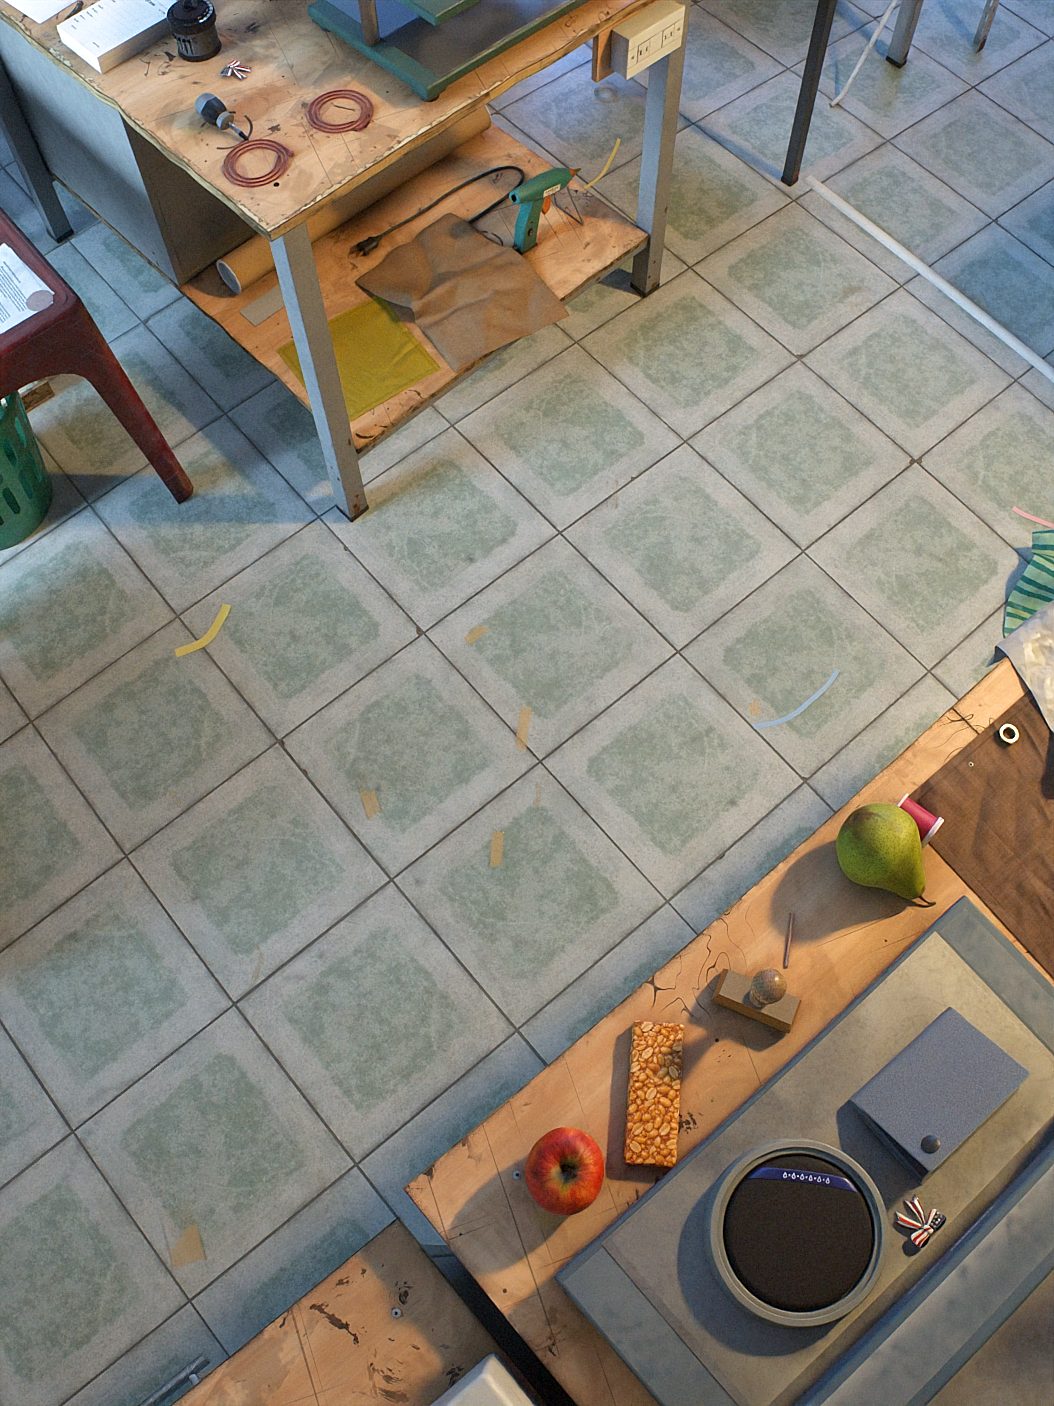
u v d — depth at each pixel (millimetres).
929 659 2078
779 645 2089
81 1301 1678
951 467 2235
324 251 2222
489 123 2313
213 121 1536
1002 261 2441
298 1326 1008
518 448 2249
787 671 2069
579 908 1910
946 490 2214
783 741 2019
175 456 2247
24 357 1756
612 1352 964
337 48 1617
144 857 1943
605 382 2308
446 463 2236
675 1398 904
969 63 2691
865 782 1990
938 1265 871
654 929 1897
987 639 2093
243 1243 1713
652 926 1898
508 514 2192
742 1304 913
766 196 2507
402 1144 1770
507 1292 983
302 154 1532
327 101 1572
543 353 2336
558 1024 1840
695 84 2648
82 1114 1784
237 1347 1657
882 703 2046
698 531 2178
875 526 2183
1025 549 2165
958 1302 850
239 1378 990
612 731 2027
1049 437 2264
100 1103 1790
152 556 2162
